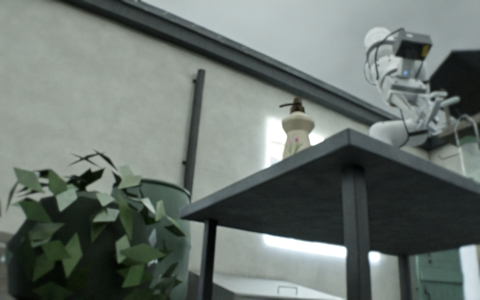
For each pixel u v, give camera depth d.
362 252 0.487
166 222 1.914
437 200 0.675
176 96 2.866
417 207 0.721
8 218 1.998
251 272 2.711
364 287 0.469
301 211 0.785
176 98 2.860
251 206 0.770
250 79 3.334
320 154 0.525
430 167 0.571
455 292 3.567
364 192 0.527
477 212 0.741
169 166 2.645
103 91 2.560
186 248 1.995
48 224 0.429
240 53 3.247
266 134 3.222
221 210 0.813
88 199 0.482
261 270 2.761
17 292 0.429
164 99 2.801
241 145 3.042
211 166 2.828
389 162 0.524
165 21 2.929
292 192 0.671
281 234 1.010
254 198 0.717
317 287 2.981
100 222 0.451
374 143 0.510
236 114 3.119
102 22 2.728
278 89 3.481
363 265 0.480
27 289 0.419
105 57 2.651
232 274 2.627
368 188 0.631
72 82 2.460
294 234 1.002
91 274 0.433
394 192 0.643
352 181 0.527
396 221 0.828
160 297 0.440
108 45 2.694
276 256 2.871
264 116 3.277
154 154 2.614
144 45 2.861
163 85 2.836
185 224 2.022
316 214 0.801
